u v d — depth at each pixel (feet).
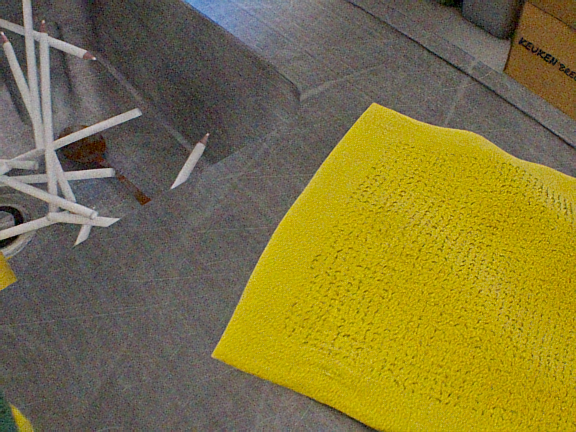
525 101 1.177
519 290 0.889
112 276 0.913
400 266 0.903
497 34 6.435
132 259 0.934
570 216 0.939
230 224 0.980
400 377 0.800
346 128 1.127
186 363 0.823
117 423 0.762
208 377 0.810
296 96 1.229
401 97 1.188
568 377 0.785
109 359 0.823
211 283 0.908
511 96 1.186
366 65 1.254
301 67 1.246
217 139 1.659
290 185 1.035
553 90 5.647
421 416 0.762
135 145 1.837
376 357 0.818
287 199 1.015
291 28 1.341
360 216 0.972
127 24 1.788
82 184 1.734
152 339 0.845
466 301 0.841
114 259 0.933
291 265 0.920
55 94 2.004
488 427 0.752
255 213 0.995
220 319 0.868
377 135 1.105
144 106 1.955
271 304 0.875
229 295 0.895
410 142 1.094
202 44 1.454
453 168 1.039
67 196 1.659
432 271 0.881
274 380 0.801
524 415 0.755
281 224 0.968
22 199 1.689
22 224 1.604
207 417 0.772
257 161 1.070
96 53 2.143
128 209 1.674
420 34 1.319
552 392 0.767
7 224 1.622
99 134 1.831
